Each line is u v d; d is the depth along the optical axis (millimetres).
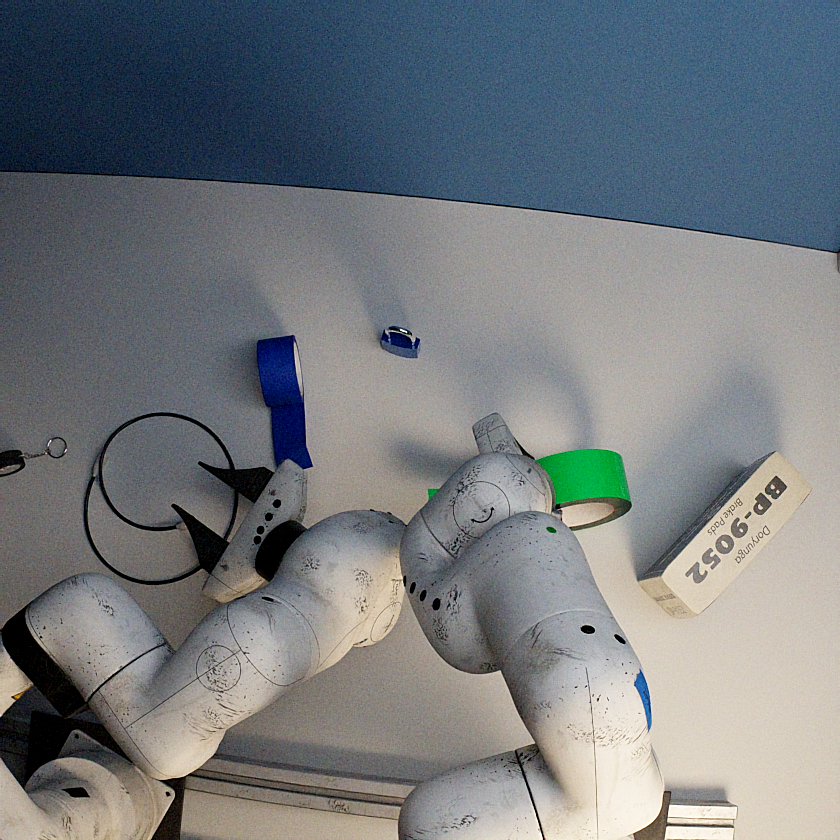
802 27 723
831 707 1018
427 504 773
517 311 1121
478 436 888
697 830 953
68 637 677
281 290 1129
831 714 1016
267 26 828
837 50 743
